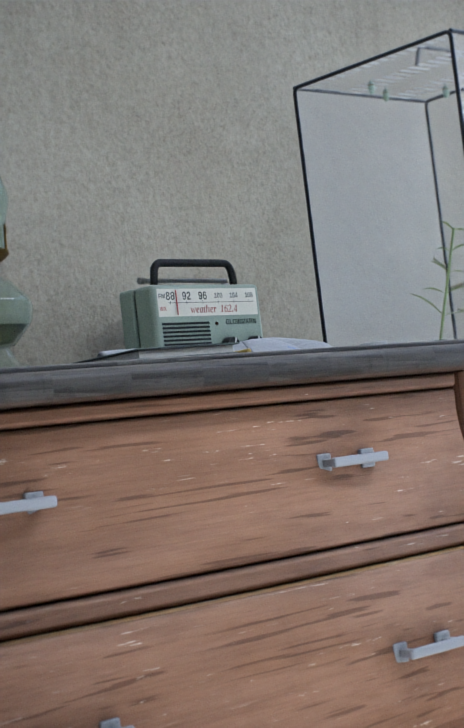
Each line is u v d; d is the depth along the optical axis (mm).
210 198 2490
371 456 1929
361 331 2599
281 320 2566
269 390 1866
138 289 2208
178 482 1741
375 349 1959
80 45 2347
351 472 1941
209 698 1620
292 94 2650
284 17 2660
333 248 2672
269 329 2544
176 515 1723
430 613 1895
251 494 1808
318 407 1927
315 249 2542
